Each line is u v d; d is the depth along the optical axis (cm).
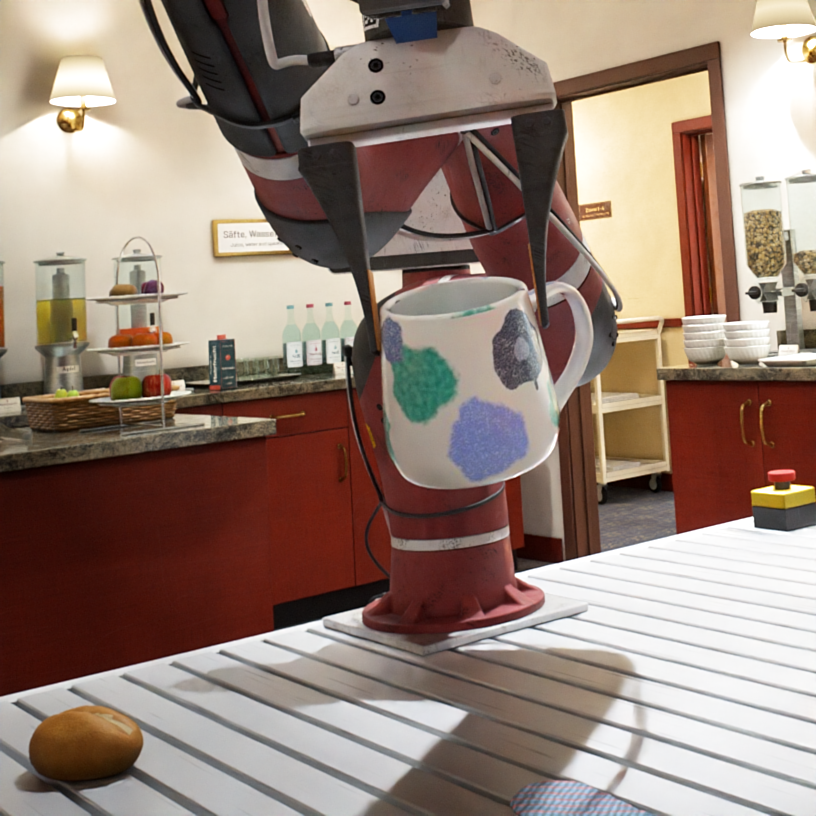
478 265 633.6
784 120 495.7
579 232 135.0
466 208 126.9
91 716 110.8
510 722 117.1
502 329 67.7
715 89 519.7
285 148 95.8
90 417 361.4
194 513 333.9
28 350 508.6
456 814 96.7
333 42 614.6
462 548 150.5
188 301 553.3
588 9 578.5
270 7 87.3
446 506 150.6
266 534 346.0
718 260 766.1
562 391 73.9
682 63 533.3
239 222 571.0
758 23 471.1
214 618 334.1
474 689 127.2
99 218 532.8
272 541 499.1
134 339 344.2
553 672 131.1
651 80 556.9
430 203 157.7
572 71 585.6
